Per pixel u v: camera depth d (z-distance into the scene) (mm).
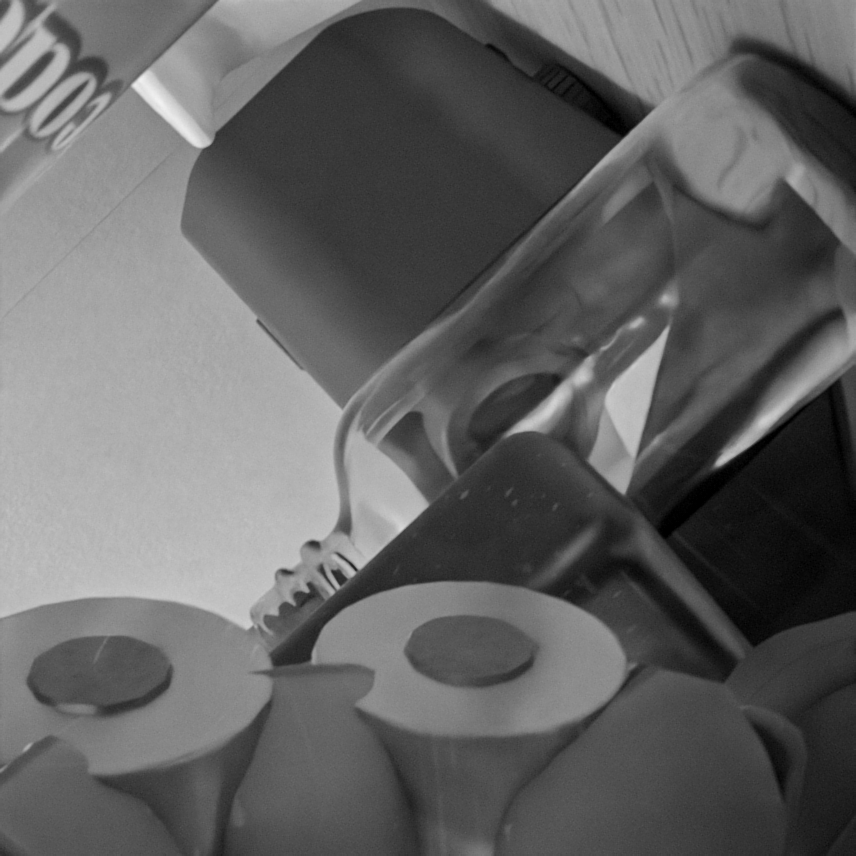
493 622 115
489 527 149
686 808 101
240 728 103
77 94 94
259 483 445
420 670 110
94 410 380
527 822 104
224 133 311
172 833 101
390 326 261
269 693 107
